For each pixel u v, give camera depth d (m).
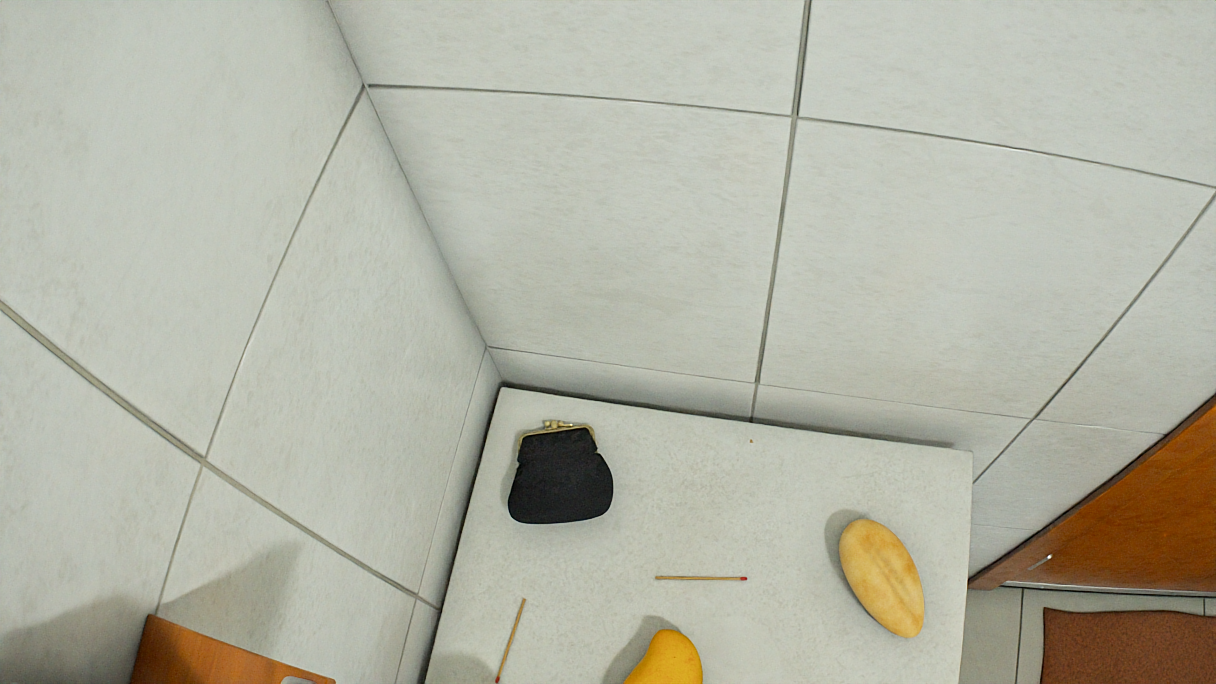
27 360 0.284
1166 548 1.143
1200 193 0.469
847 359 0.774
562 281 0.745
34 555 0.290
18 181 0.267
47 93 0.274
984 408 0.811
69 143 0.292
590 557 0.840
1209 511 0.972
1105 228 0.527
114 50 0.308
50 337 0.297
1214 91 0.394
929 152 0.507
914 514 0.833
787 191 0.574
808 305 0.702
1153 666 1.350
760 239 0.631
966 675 1.405
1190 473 0.868
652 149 0.561
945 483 0.846
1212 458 0.820
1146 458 0.827
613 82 0.509
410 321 0.693
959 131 0.483
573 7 0.459
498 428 0.918
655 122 0.536
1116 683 1.347
